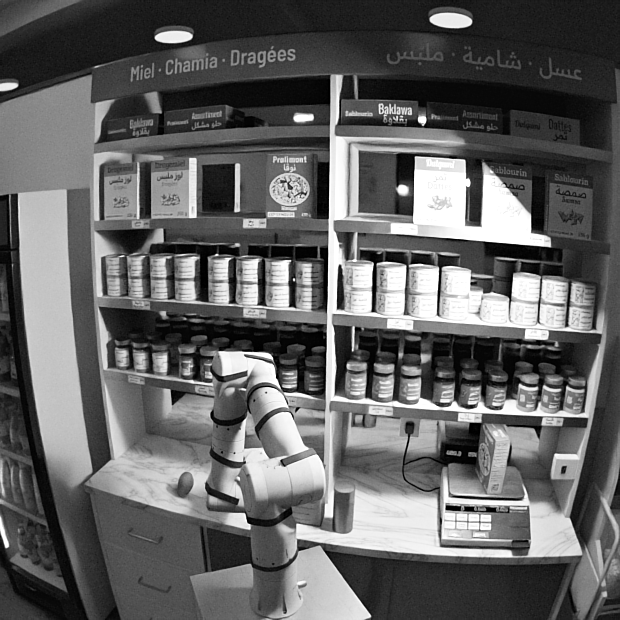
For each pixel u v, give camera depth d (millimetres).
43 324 1740
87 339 2050
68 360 1914
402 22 2934
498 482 1597
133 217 1776
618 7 1867
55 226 1770
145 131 1705
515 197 1451
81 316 1998
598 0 1881
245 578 1347
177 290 1790
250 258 1745
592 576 1519
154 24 2878
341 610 1227
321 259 1723
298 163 1594
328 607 1239
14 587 2065
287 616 1199
